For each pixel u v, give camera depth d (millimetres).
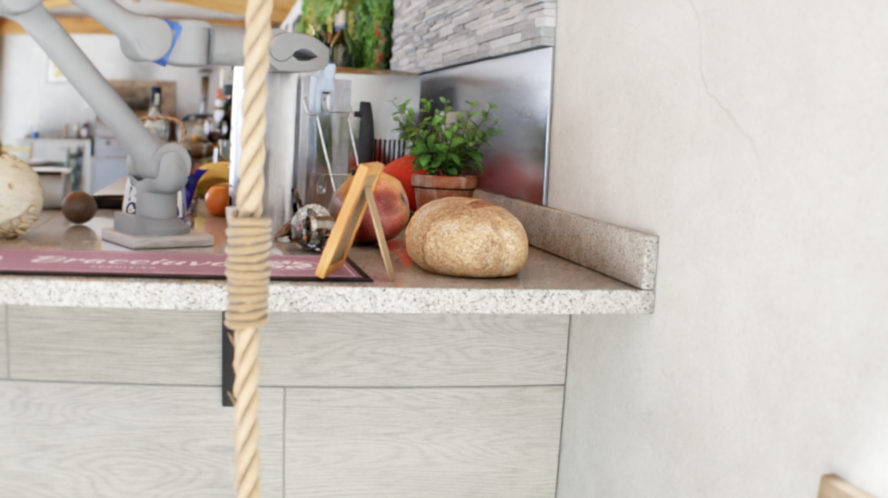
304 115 1725
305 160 1732
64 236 1505
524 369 1548
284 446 1481
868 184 818
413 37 2747
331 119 1797
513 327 1536
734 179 1062
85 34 10525
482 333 1526
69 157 7152
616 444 1361
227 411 1454
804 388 910
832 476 834
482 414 1542
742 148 1044
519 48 1767
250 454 900
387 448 1515
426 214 1350
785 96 956
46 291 1090
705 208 1129
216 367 1443
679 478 1164
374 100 2454
